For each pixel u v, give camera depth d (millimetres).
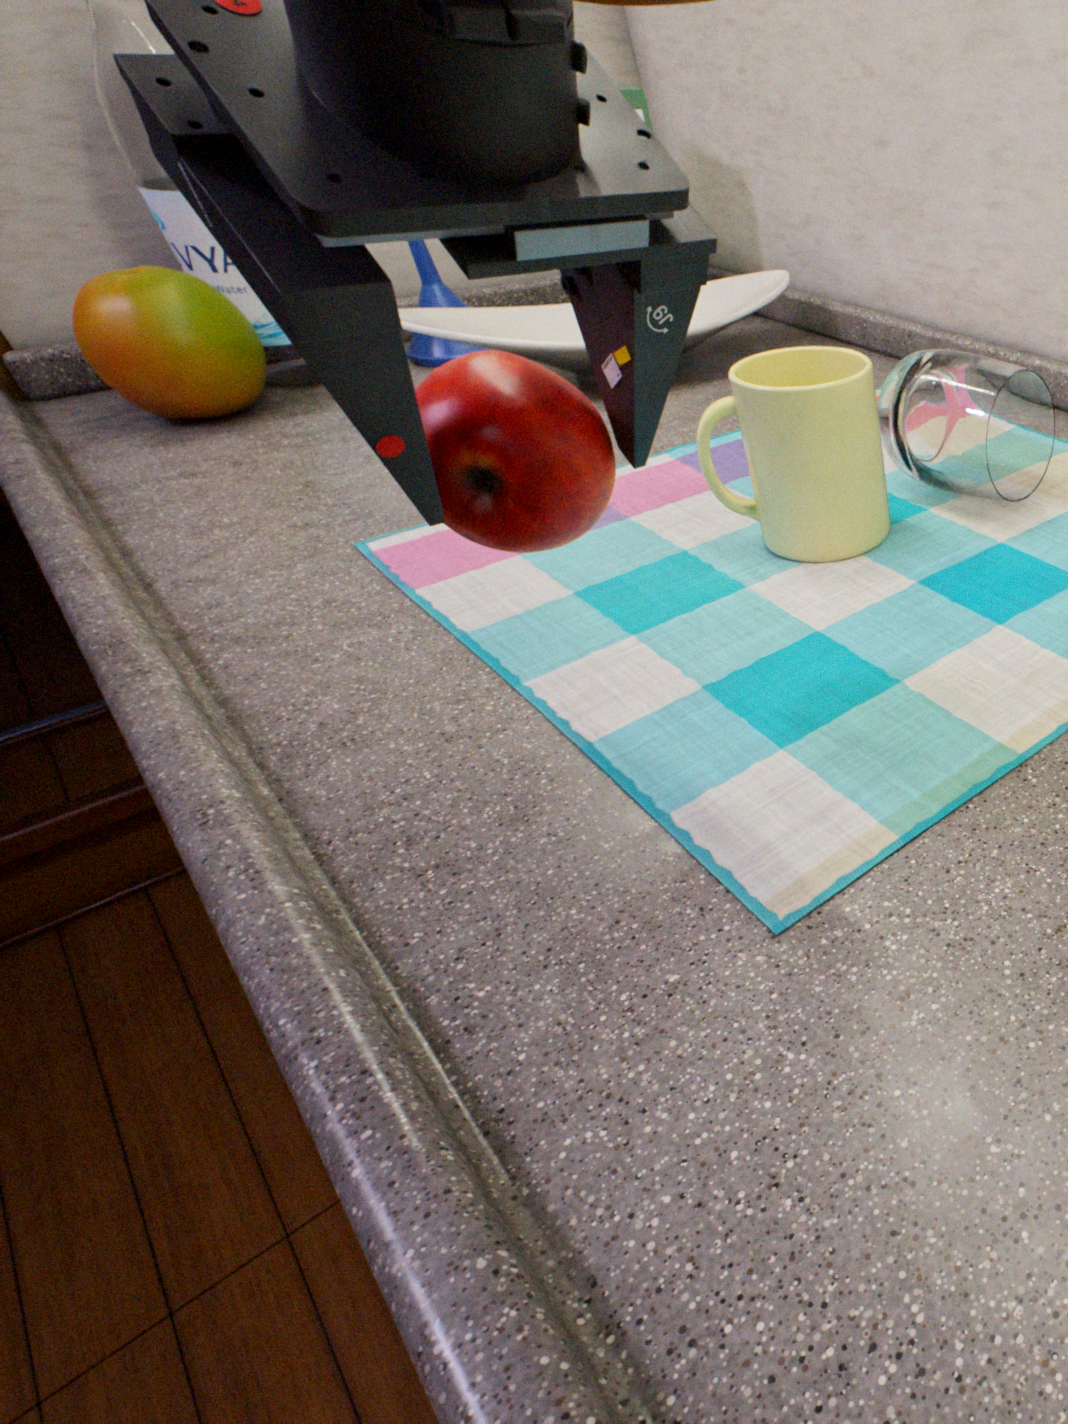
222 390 695
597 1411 194
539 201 241
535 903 329
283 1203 1199
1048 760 394
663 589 508
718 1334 221
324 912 317
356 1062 253
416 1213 221
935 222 770
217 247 707
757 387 474
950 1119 265
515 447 303
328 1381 1045
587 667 447
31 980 1475
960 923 323
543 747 399
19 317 724
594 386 795
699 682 437
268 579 516
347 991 274
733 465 650
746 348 890
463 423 297
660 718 414
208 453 661
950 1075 276
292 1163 1240
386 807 368
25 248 713
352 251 233
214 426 704
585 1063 279
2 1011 1431
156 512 582
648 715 416
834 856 347
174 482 620
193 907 1594
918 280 815
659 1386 213
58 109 698
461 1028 288
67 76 695
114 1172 1234
